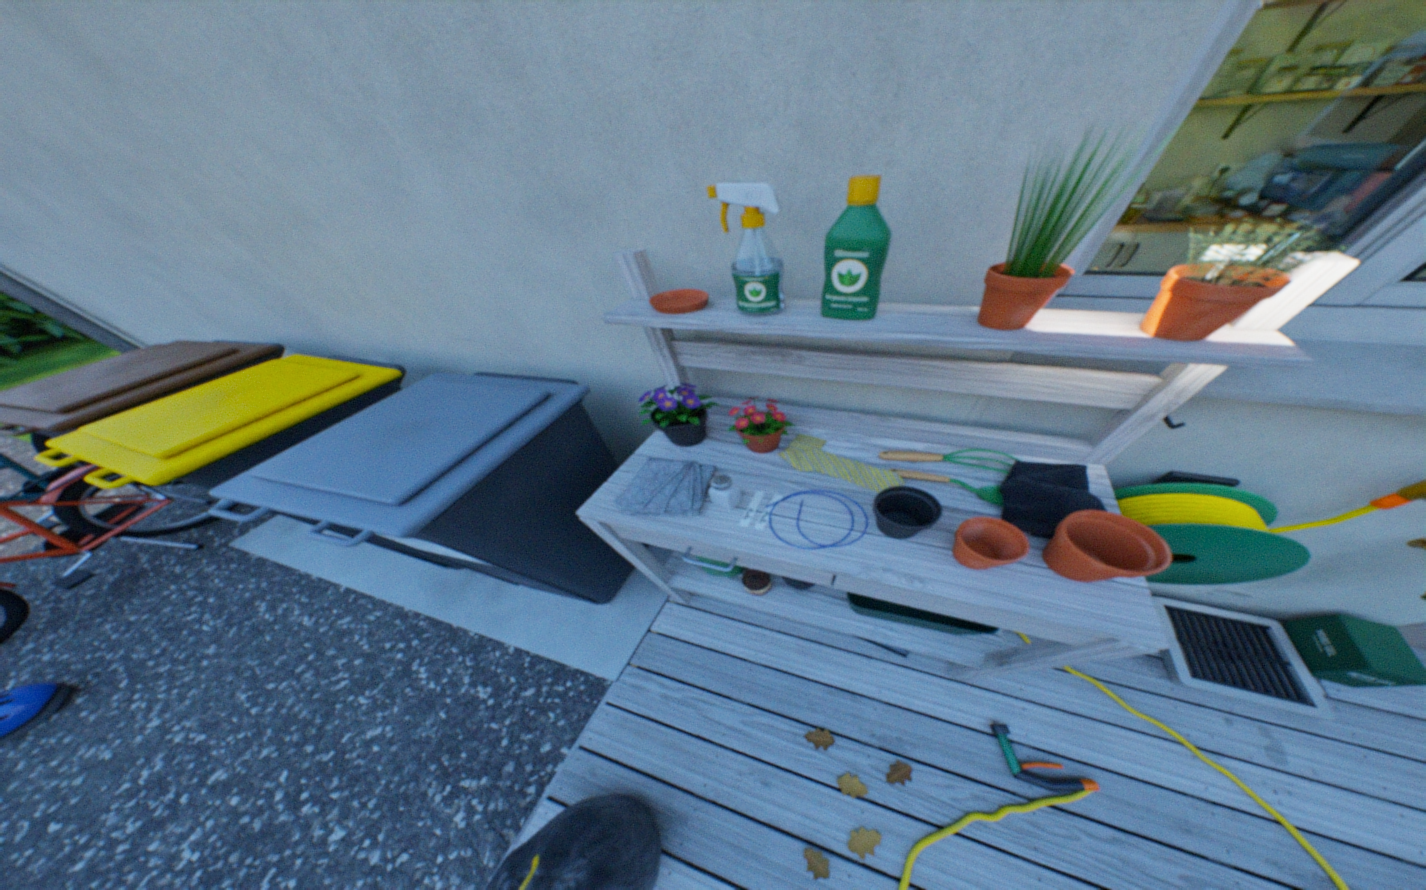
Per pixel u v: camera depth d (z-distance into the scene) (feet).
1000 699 3.706
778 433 2.671
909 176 1.768
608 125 1.928
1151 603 1.866
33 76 2.630
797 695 3.838
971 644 3.282
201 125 2.591
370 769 3.603
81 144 3.050
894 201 1.866
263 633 4.713
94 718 4.092
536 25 1.681
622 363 3.505
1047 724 3.535
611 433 4.721
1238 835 2.939
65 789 3.630
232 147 2.673
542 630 4.511
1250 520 2.522
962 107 1.534
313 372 3.522
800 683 3.918
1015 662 2.694
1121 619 1.818
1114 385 2.127
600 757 3.560
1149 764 3.281
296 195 2.882
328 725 3.904
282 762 3.688
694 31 1.561
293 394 3.214
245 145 2.629
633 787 3.375
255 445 2.941
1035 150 1.580
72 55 2.416
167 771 3.689
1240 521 2.493
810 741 3.539
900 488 2.214
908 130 1.636
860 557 2.160
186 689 4.261
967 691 3.773
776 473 2.720
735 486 2.379
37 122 2.980
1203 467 2.697
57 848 3.313
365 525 2.108
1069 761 3.328
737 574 3.819
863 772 3.356
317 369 3.567
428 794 3.437
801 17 1.451
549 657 4.271
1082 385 2.181
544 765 3.545
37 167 3.442
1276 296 1.556
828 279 1.875
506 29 1.720
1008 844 2.977
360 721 3.914
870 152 1.733
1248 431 2.373
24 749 3.908
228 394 3.288
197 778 3.632
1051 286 1.570
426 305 3.579
